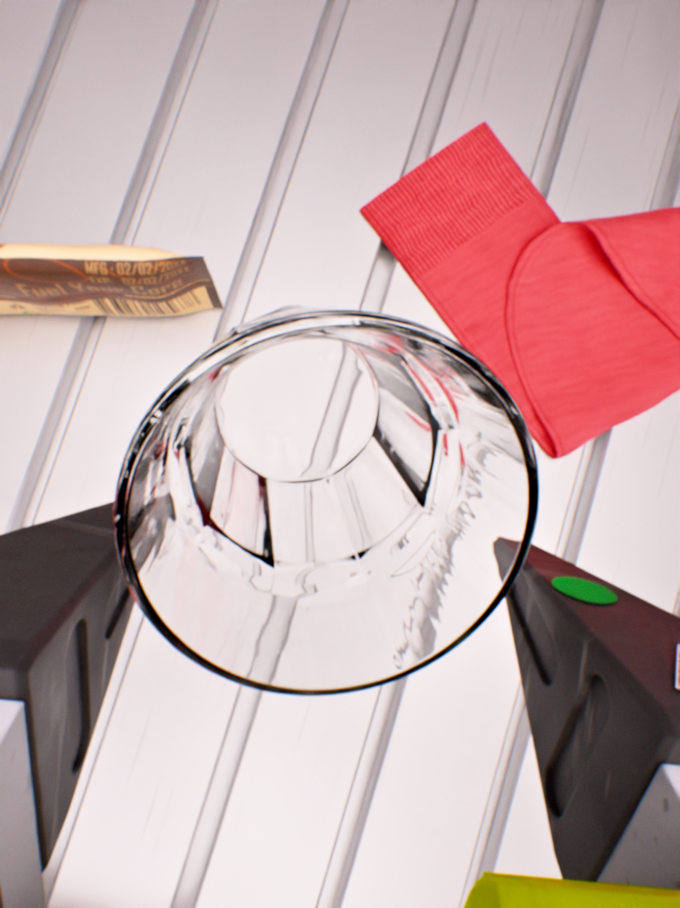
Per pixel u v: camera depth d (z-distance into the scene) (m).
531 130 0.300
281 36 0.299
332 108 0.297
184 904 0.275
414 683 0.276
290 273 0.289
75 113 0.291
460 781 0.273
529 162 0.299
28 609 0.070
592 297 0.290
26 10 0.294
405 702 0.275
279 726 0.272
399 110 0.298
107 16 0.296
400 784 0.272
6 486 0.275
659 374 0.284
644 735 0.069
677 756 0.065
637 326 0.290
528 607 0.106
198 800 0.268
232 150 0.293
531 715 0.098
